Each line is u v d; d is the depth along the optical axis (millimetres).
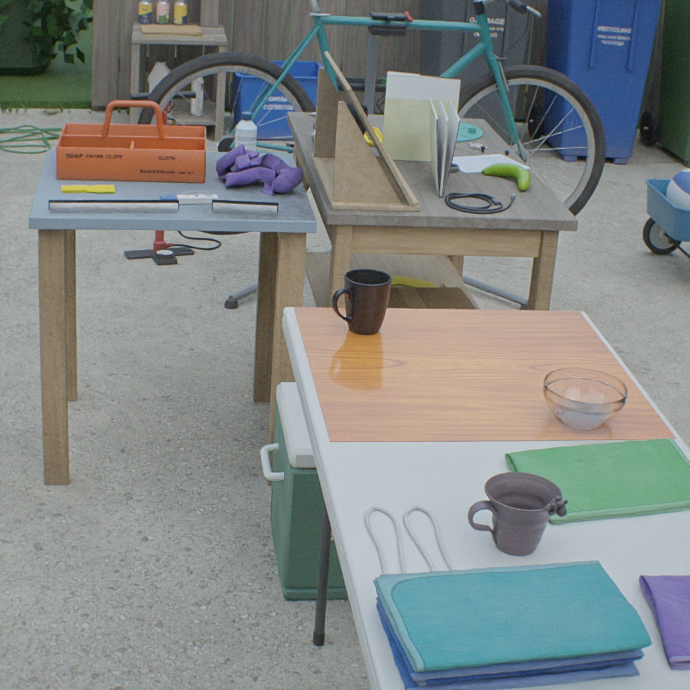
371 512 1907
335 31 6971
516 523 1788
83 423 3721
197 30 6513
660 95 7016
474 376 2360
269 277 3778
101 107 7008
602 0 6343
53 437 3337
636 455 2098
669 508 1957
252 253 5103
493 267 5150
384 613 1649
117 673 2704
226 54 4532
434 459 2068
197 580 3048
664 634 1638
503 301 4823
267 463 3030
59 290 3187
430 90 3574
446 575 1675
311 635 2884
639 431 2202
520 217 3247
